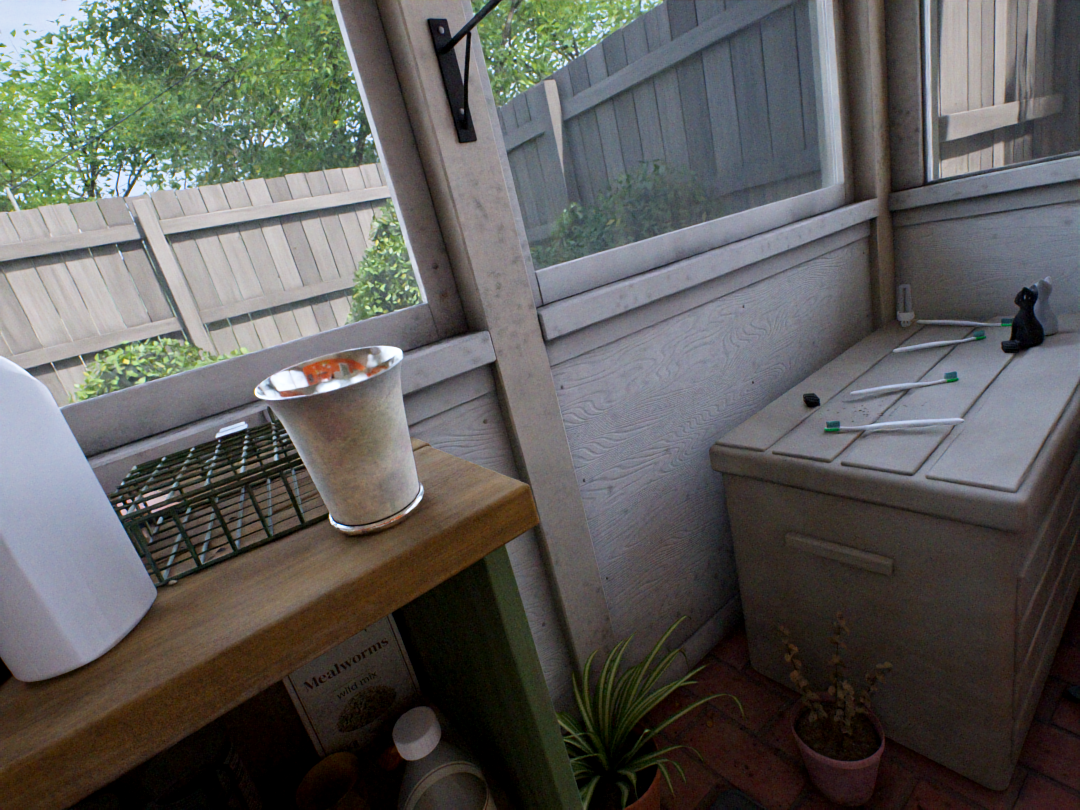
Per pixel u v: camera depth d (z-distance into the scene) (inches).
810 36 50.49
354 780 22.64
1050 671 37.87
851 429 34.47
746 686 42.50
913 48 50.50
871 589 32.85
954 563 28.57
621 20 37.11
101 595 9.63
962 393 35.96
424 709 16.15
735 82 44.88
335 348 26.78
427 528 11.29
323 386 12.41
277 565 11.31
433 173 27.88
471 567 14.03
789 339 49.16
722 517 45.99
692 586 44.54
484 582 13.65
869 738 32.54
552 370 33.56
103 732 8.03
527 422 31.66
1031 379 35.51
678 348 40.31
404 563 10.60
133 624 10.14
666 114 40.60
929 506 28.00
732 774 36.35
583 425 35.57
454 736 23.91
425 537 10.94
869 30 49.69
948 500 27.19
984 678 29.62
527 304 30.77
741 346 44.95
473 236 28.31
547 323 31.50
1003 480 26.14
